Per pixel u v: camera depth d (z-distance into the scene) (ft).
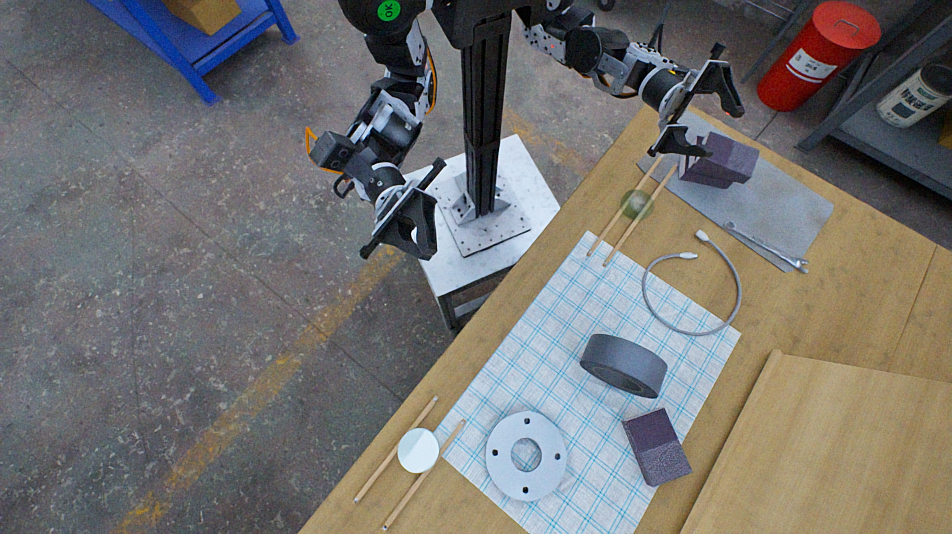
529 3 1.757
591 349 1.995
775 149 6.036
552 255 2.481
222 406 4.559
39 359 4.688
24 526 4.106
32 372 4.635
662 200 2.641
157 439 4.422
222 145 5.801
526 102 6.228
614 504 2.005
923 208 5.738
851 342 2.336
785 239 2.552
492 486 2.019
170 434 4.443
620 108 6.236
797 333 2.347
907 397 1.721
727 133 2.850
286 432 4.481
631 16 6.960
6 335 4.774
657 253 2.505
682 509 2.010
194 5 5.464
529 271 2.440
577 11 2.268
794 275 2.476
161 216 5.377
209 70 5.785
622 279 2.430
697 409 2.176
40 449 4.357
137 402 4.551
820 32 5.196
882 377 1.835
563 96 6.290
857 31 5.071
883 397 1.780
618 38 2.199
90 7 6.697
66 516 4.146
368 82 6.286
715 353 2.286
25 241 5.201
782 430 1.970
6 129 5.801
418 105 2.069
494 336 2.293
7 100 5.982
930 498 1.468
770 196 2.662
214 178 5.605
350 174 1.761
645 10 7.022
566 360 2.250
